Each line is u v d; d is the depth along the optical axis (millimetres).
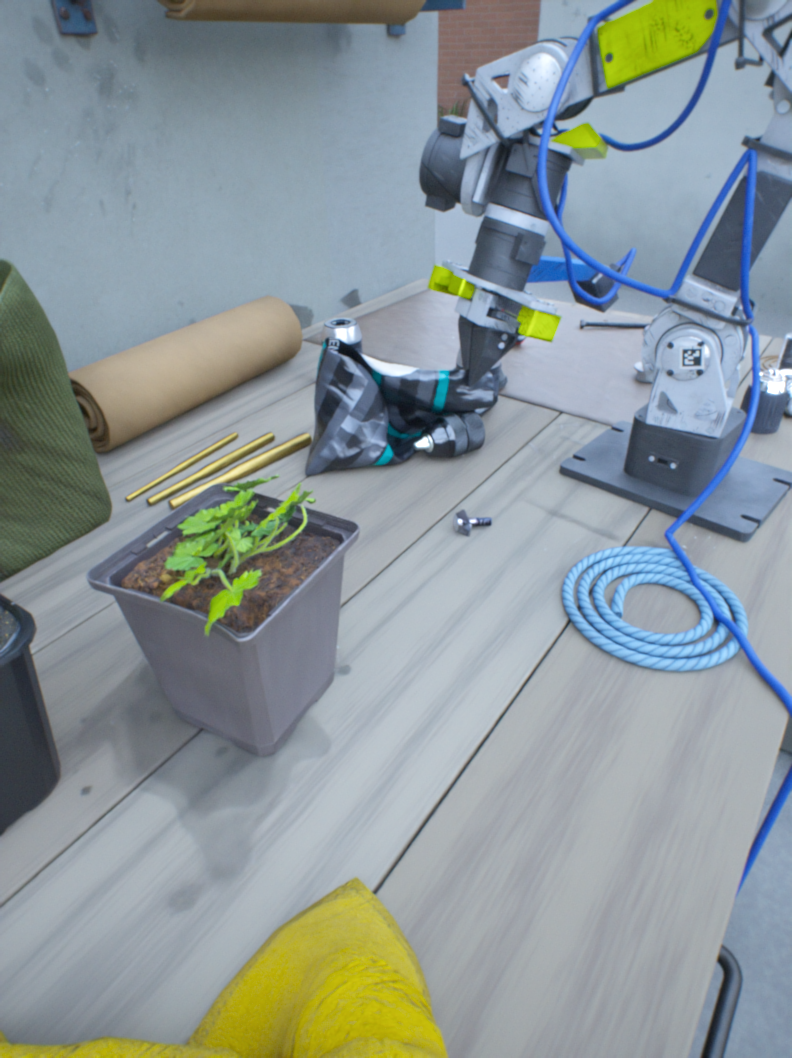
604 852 355
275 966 302
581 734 416
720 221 506
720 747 406
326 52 919
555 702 436
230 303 920
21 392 527
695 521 592
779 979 1020
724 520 581
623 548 556
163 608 346
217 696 381
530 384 847
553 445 718
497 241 588
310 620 387
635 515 608
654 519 602
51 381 535
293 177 941
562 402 802
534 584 533
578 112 558
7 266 488
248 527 378
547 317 569
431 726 423
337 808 378
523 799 381
